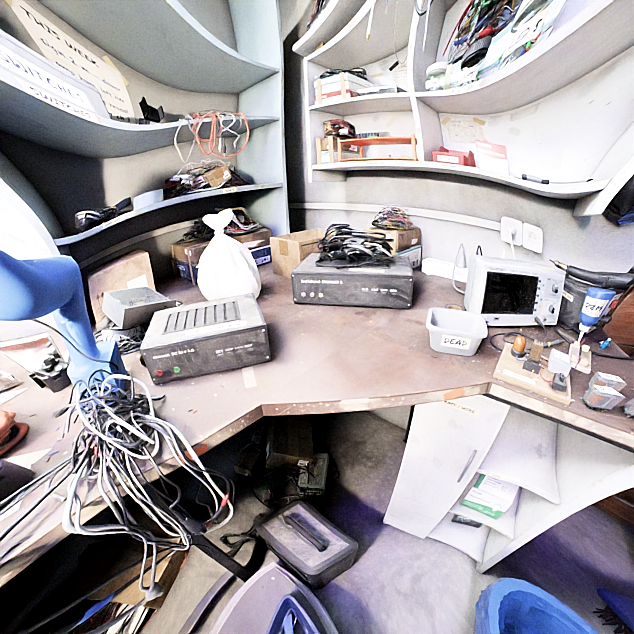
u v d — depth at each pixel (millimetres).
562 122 528
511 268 530
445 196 907
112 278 707
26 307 233
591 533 767
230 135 1078
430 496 695
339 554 566
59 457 278
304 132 1193
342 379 476
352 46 669
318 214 1344
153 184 931
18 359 418
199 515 969
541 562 697
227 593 654
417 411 631
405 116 839
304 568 518
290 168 1346
